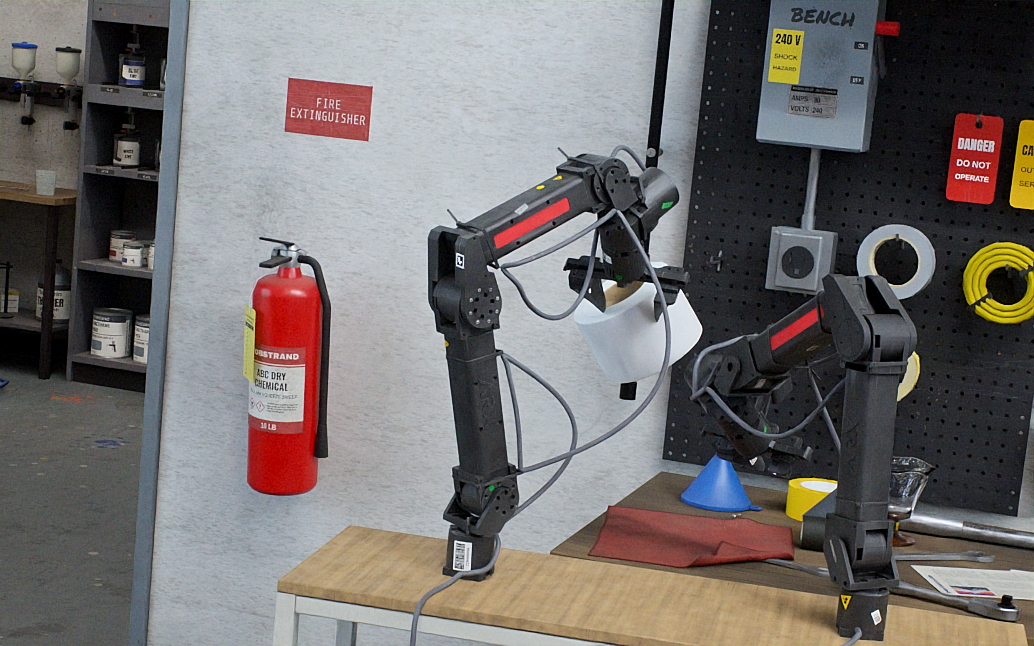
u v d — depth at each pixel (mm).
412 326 3488
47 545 5707
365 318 3517
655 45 3285
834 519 2378
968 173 3081
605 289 2749
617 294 2753
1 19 8518
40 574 5414
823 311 2406
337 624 2663
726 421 2586
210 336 3624
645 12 3285
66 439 7100
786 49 3088
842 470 2373
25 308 8644
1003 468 3151
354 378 3537
